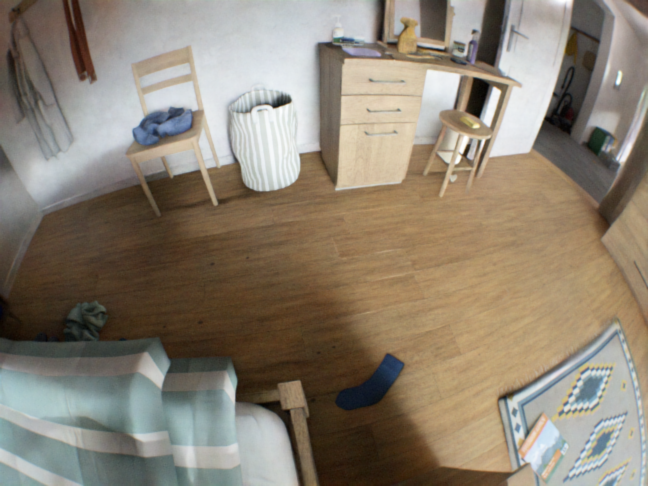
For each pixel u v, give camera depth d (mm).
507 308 1006
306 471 415
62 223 1482
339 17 1124
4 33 430
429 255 1217
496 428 690
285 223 1371
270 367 921
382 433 751
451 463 642
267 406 569
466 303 1044
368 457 700
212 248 1282
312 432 768
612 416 498
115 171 1557
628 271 950
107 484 218
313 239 1300
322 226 1350
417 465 660
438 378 856
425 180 1583
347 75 993
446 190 1523
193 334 1001
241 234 1333
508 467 572
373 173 1439
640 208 785
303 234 1321
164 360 399
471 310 1021
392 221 1361
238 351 960
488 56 1316
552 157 1937
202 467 285
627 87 1402
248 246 1283
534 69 1195
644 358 589
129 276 1182
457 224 1340
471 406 767
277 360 938
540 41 1003
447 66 958
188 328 1017
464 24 1142
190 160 1666
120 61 1027
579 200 1512
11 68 605
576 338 841
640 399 443
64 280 1161
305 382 884
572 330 873
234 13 1019
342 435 757
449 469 568
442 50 1215
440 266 1174
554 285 1050
